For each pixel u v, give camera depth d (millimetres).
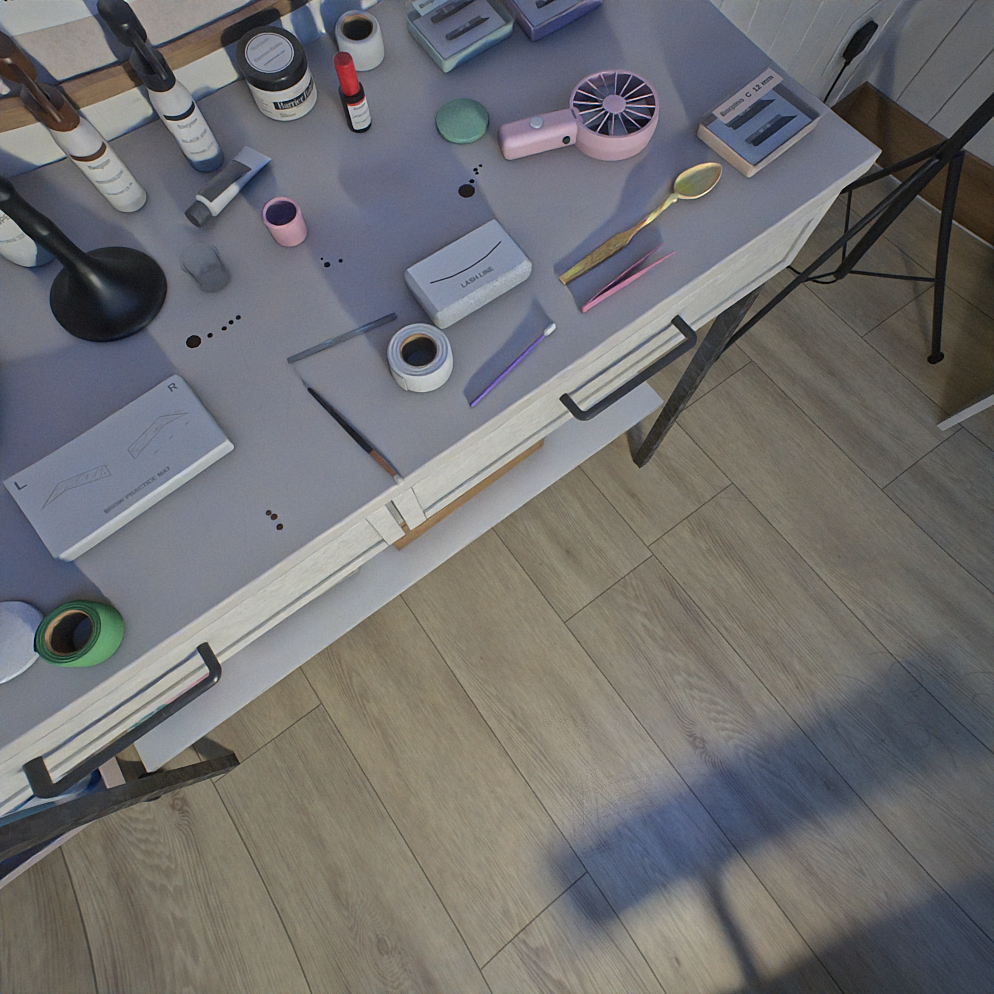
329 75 613
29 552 470
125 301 520
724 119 558
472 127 582
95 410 505
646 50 615
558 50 617
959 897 1135
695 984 1092
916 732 1206
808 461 1378
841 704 1222
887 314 1489
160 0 549
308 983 1102
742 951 1105
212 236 556
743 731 1209
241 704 958
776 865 1141
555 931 1114
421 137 587
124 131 592
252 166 567
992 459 1372
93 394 510
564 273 535
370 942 1115
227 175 556
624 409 1100
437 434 494
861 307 1496
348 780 1195
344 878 1145
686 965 1099
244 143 588
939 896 1134
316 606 1002
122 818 1185
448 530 1037
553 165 574
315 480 483
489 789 1185
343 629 990
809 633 1264
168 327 528
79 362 519
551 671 1249
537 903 1127
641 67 608
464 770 1196
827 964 1103
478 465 586
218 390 509
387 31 629
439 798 1182
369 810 1178
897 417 1407
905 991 1100
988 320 1476
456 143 585
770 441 1395
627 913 1121
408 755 1206
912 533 1324
